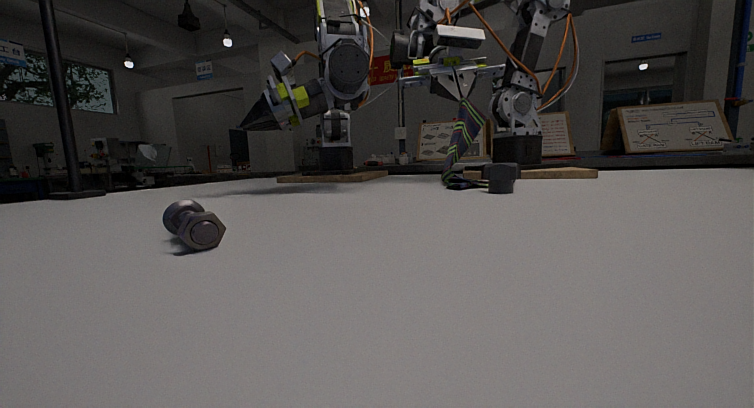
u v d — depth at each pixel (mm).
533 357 71
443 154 1955
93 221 288
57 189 5478
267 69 5226
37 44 5189
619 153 1768
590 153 1817
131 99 6664
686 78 3534
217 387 65
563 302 97
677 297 97
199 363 74
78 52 5730
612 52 3740
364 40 475
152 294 115
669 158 1123
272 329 88
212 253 167
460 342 78
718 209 231
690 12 3450
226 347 80
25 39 5049
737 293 98
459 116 496
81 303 110
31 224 285
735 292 99
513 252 148
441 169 1414
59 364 75
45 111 5320
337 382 66
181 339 84
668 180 455
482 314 91
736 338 75
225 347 80
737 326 80
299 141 5441
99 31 5547
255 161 5837
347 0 600
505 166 365
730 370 65
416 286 113
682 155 1165
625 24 3661
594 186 415
